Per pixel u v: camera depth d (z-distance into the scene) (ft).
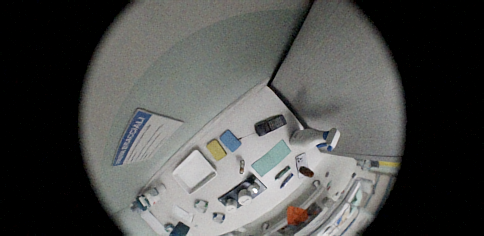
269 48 0.746
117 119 0.214
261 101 1.607
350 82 0.455
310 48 0.599
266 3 0.262
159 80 0.326
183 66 0.378
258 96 1.622
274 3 0.271
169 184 1.315
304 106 1.277
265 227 3.119
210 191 1.335
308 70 0.812
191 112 0.795
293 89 1.249
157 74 0.294
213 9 0.205
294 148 1.478
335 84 0.621
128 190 0.592
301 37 0.579
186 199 1.277
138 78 0.223
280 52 0.958
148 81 0.277
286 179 1.349
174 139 0.915
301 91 1.135
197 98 0.702
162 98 0.423
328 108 0.880
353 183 1.676
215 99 0.941
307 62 0.749
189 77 0.471
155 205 1.161
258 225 3.497
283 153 1.460
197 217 1.201
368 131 0.435
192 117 0.878
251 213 1.260
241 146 1.481
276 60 1.110
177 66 0.351
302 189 3.921
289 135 1.516
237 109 1.579
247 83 1.169
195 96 0.662
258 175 1.402
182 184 1.256
